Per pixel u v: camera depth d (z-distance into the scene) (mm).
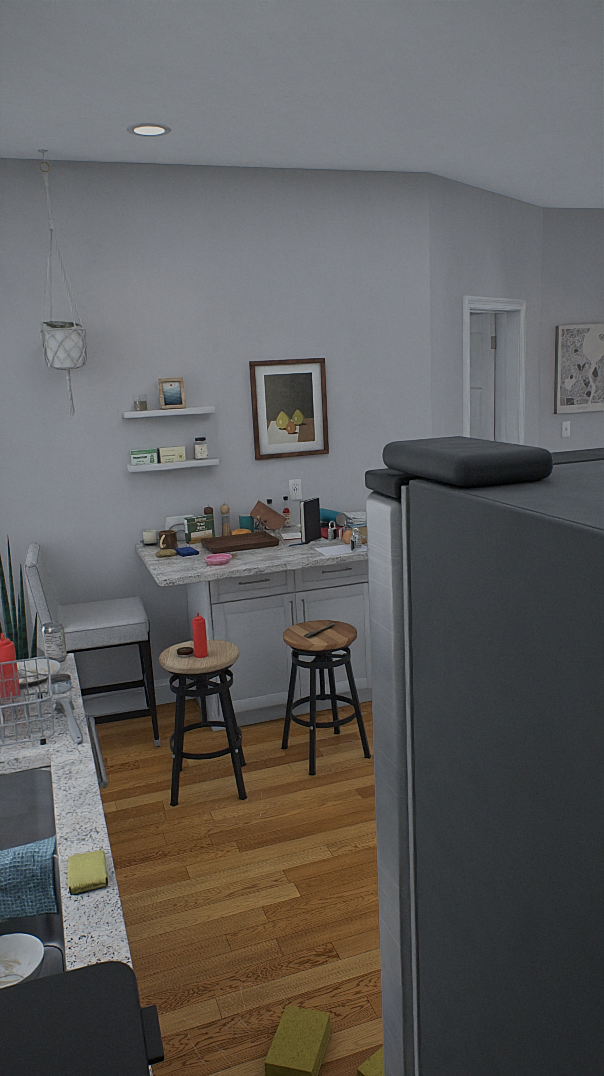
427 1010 508
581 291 5898
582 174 4652
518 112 3377
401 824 517
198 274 4096
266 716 4176
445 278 4658
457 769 431
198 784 3584
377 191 4322
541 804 358
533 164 4336
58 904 1628
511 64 2810
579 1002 348
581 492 382
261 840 3144
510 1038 410
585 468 456
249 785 3555
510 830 386
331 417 4477
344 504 4603
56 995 752
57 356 3729
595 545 303
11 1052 693
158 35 2423
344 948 2552
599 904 326
